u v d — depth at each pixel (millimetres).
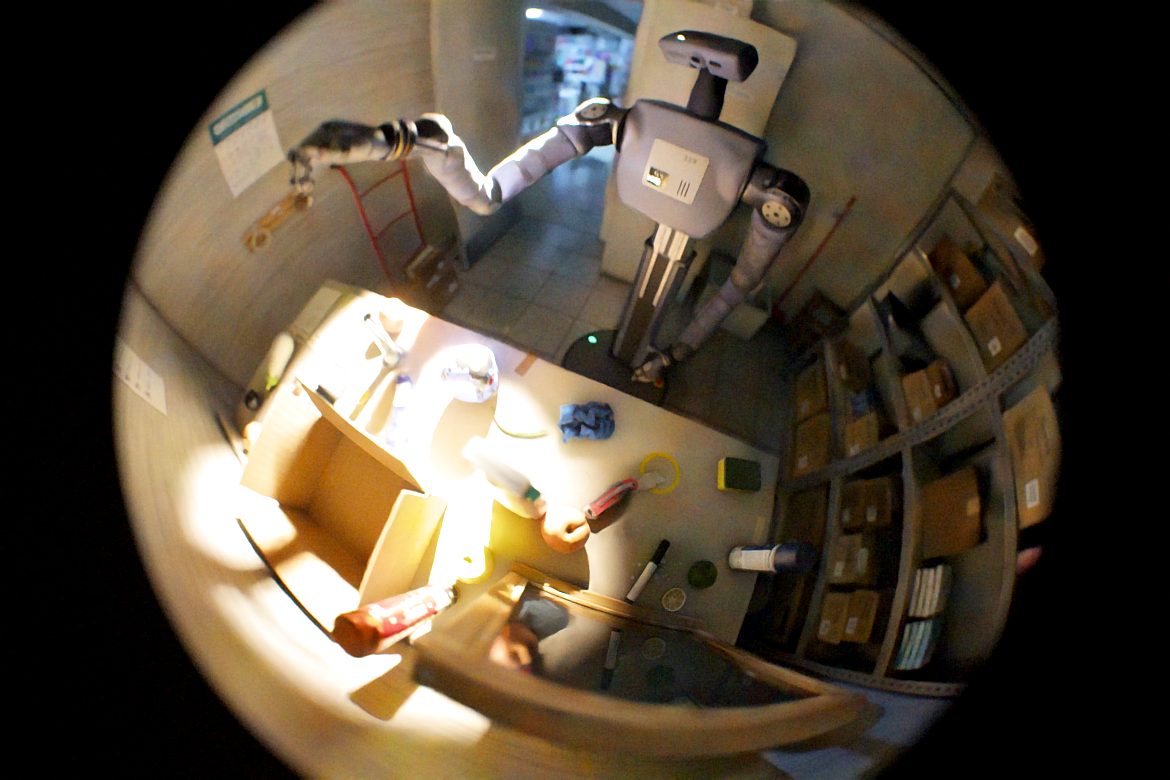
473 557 383
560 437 563
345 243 1128
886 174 755
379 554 261
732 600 445
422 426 534
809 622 712
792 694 140
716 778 115
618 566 466
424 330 635
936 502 452
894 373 790
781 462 1572
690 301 2071
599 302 1941
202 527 106
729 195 453
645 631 391
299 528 315
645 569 458
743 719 88
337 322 615
